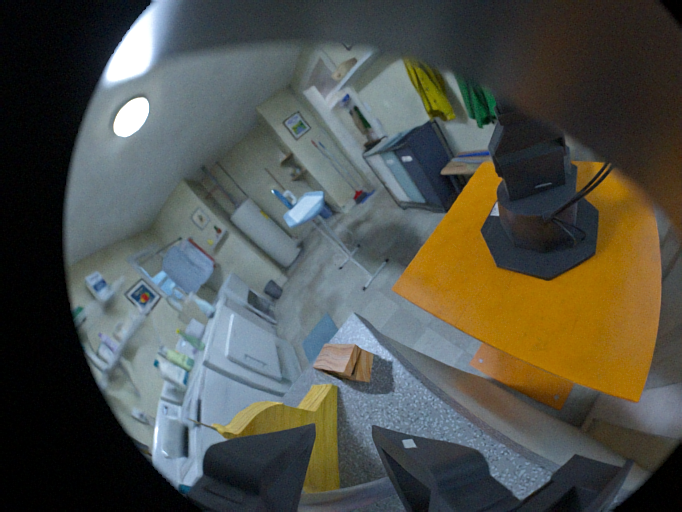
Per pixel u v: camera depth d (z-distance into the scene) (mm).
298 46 1429
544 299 214
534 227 228
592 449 112
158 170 950
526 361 176
